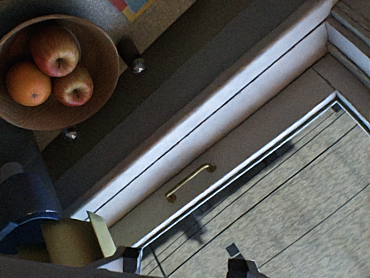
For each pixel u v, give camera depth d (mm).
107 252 546
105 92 607
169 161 644
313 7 483
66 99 551
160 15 612
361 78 532
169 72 665
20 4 479
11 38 495
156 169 645
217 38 603
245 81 549
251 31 568
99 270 143
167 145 594
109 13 562
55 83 540
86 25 492
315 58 594
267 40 511
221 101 563
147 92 683
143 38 636
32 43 489
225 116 608
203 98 546
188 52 653
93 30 506
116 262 171
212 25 639
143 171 632
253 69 533
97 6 542
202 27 651
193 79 606
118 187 632
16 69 505
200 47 640
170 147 605
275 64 551
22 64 509
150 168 631
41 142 729
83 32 539
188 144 626
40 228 592
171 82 633
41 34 481
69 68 514
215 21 638
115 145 666
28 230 600
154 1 581
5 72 538
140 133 639
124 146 653
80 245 539
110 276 137
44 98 537
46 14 478
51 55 477
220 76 540
